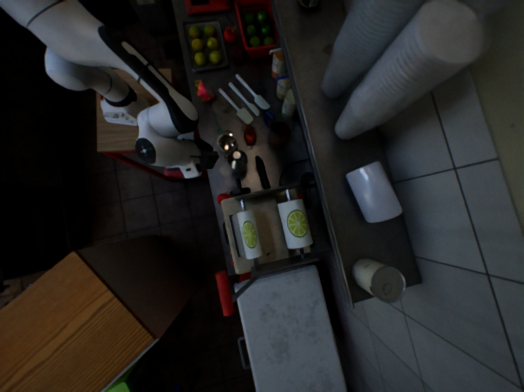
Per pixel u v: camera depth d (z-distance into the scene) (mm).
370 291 391
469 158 319
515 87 253
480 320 358
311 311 950
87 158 1718
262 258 568
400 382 659
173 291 1312
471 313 371
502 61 260
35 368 865
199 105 981
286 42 480
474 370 391
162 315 1071
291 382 911
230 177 959
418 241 456
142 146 496
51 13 336
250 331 917
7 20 1535
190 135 1563
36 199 1467
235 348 1672
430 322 474
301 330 937
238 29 1040
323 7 519
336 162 479
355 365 1047
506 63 257
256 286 939
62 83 599
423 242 443
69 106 1748
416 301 505
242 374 1657
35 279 1592
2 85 1240
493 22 260
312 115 486
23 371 860
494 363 350
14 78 1321
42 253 1375
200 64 984
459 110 318
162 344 1626
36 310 887
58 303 897
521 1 233
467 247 352
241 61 990
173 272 1488
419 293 489
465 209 341
